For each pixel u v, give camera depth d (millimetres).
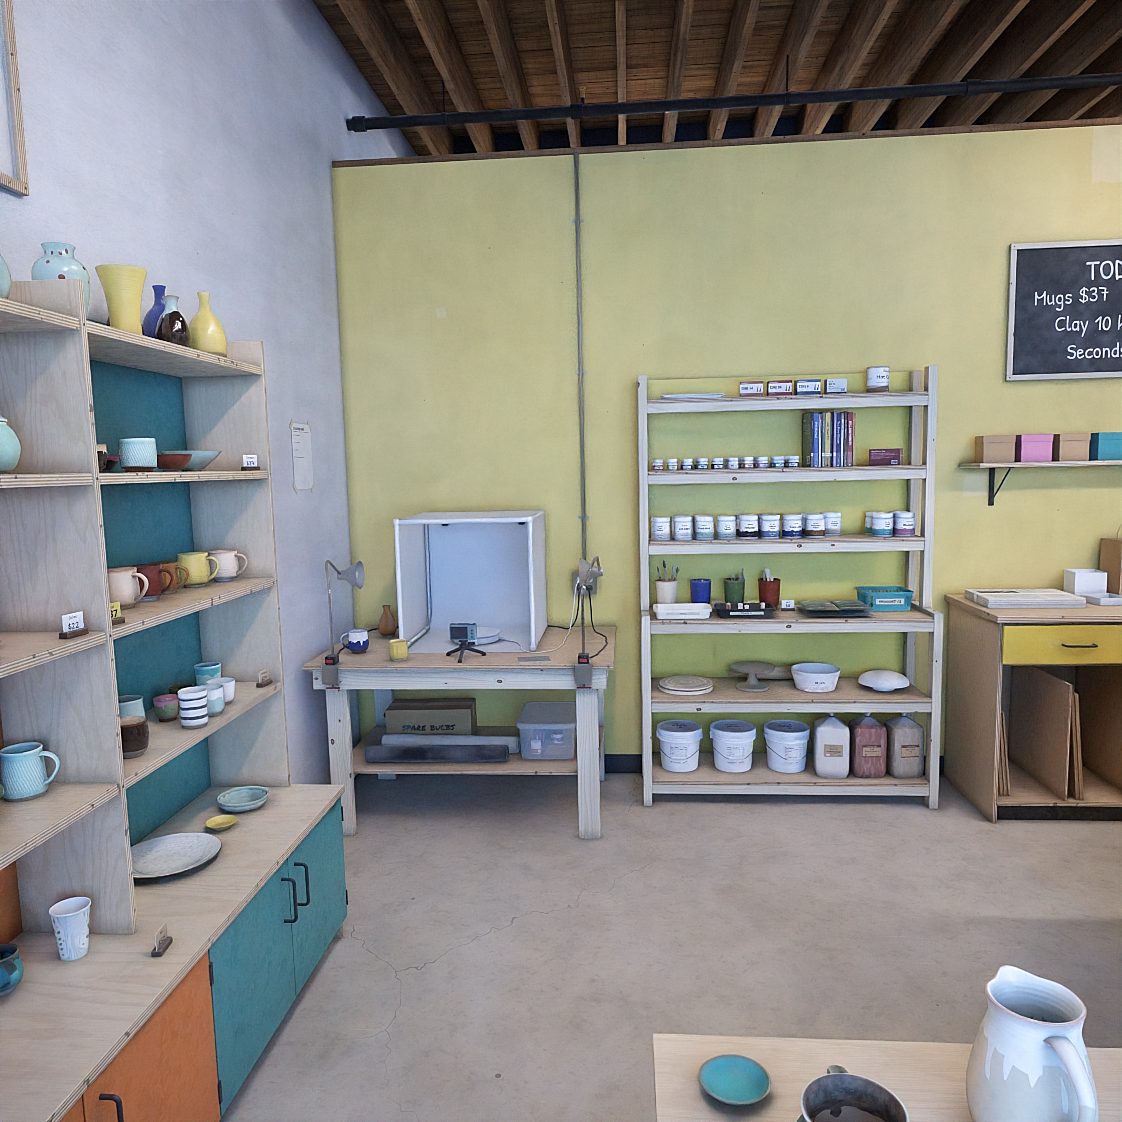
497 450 4193
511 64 4145
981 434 3997
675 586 4055
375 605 4334
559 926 2900
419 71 4603
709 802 3929
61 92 2137
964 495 4035
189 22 2775
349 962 2717
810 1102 847
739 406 3809
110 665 1857
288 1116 2073
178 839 2382
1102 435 3766
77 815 1745
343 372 4211
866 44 3842
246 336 3160
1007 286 3913
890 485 4042
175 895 2101
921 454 4029
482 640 3844
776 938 2796
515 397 4156
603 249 4041
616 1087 2143
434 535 4212
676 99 4202
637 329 4071
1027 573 4052
